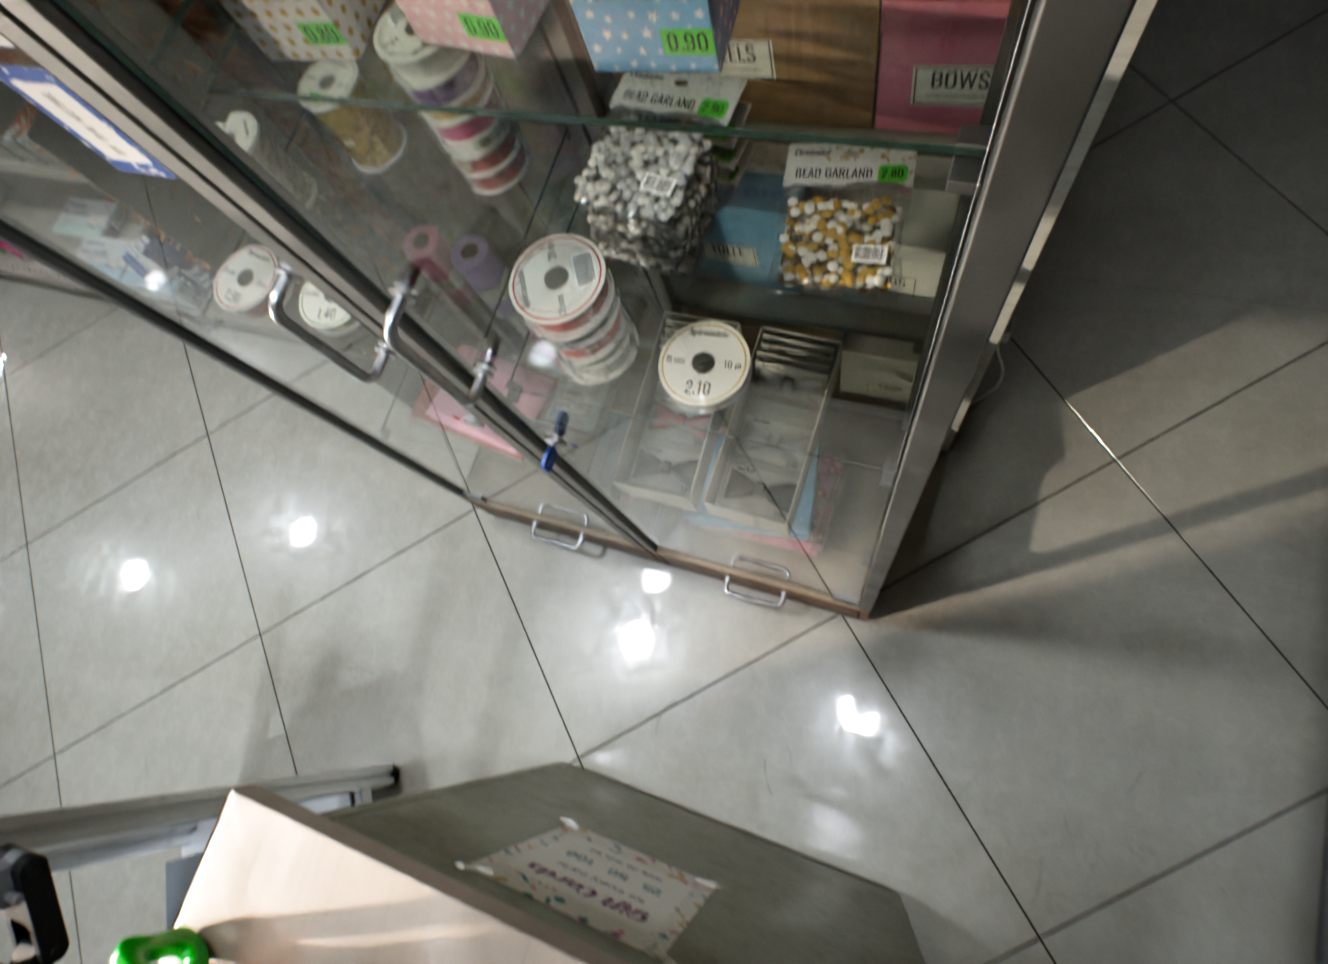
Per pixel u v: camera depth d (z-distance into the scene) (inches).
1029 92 7.60
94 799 66.36
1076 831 47.70
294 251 18.80
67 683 71.07
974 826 49.17
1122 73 22.87
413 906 22.18
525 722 58.86
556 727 58.12
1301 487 50.59
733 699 55.48
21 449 82.59
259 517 71.58
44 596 75.15
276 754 63.34
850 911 39.30
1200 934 44.58
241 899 23.57
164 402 79.44
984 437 56.92
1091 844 47.29
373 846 23.93
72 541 76.52
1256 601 49.17
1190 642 49.38
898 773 51.24
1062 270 59.51
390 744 61.08
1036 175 8.63
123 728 67.94
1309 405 52.04
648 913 29.29
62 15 12.17
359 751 61.56
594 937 25.42
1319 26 60.55
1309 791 45.40
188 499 74.46
